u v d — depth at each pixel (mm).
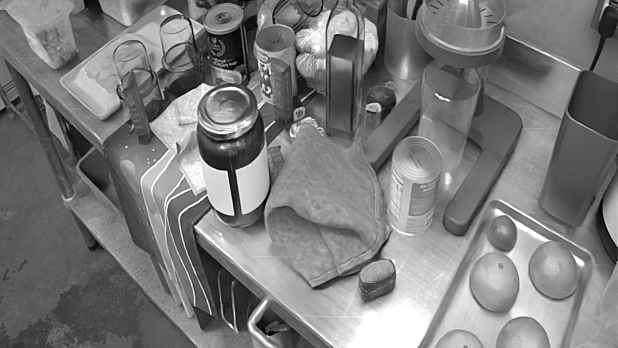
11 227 1913
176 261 904
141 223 963
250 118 667
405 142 729
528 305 672
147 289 1441
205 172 709
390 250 737
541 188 769
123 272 1786
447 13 684
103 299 1714
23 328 1635
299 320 676
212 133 654
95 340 1615
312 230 740
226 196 715
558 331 645
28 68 1040
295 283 704
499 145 825
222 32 874
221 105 680
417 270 714
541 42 902
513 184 812
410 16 933
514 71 929
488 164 799
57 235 1889
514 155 853
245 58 940
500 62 940
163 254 940
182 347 1607
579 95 756
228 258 735
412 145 725
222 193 713
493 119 865
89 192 1677
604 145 644
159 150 870
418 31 697
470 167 837
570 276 662
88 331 1635
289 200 700
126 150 869
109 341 1614
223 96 693
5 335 1616
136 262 1500
